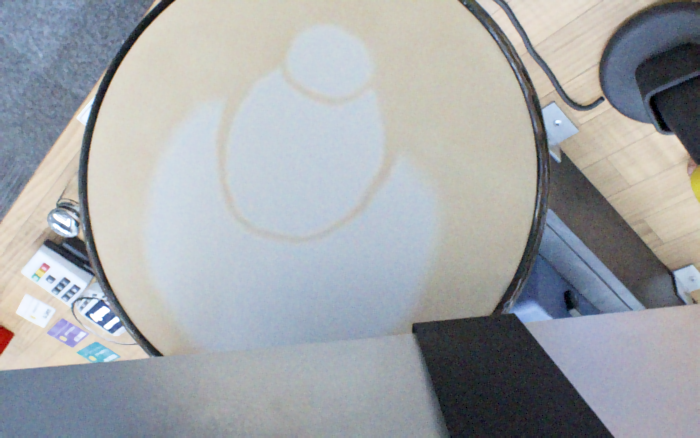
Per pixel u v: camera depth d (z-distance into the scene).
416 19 0.103
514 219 0.098
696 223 0.565
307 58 0.106
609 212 0.555
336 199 0.104
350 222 0.103
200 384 0.058
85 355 1.060
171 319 0.108
